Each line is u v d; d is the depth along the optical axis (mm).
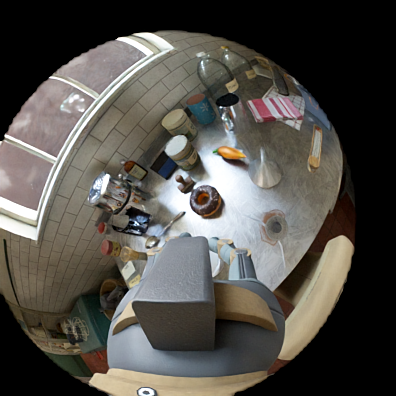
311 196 275
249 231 372
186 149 446
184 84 501
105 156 568
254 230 364
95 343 709
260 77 431
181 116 470
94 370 1827
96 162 560
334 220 656
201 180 505
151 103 509
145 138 618
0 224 344
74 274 896
